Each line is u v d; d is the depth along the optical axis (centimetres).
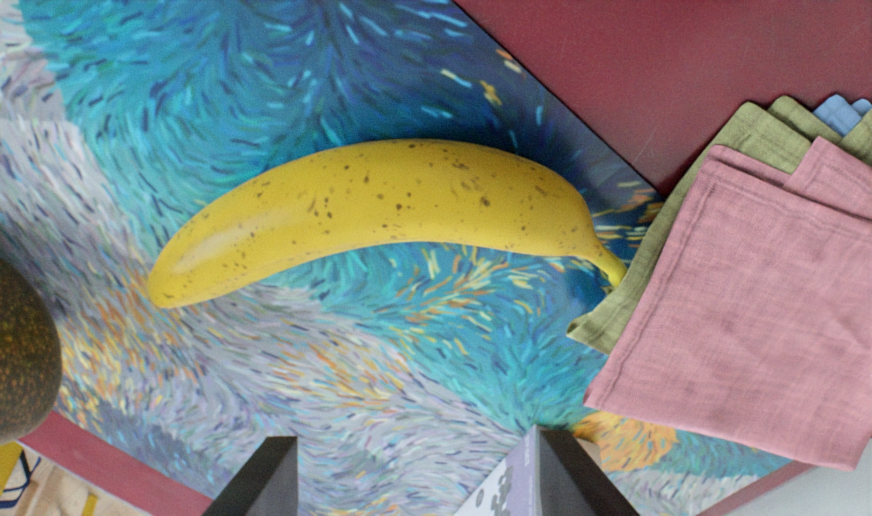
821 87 25.5
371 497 36.3
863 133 25.9
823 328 29.4
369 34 23.1
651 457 35.9
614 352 28.7
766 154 26.1
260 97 24.0
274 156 25.2
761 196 26.3
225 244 23.2
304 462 34.4
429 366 31.1
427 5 22.7
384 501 36.5
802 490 48.5
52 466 185.8
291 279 28.1
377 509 36.9
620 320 28.1
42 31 21.9
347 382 31.4
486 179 23.1
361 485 35.7
